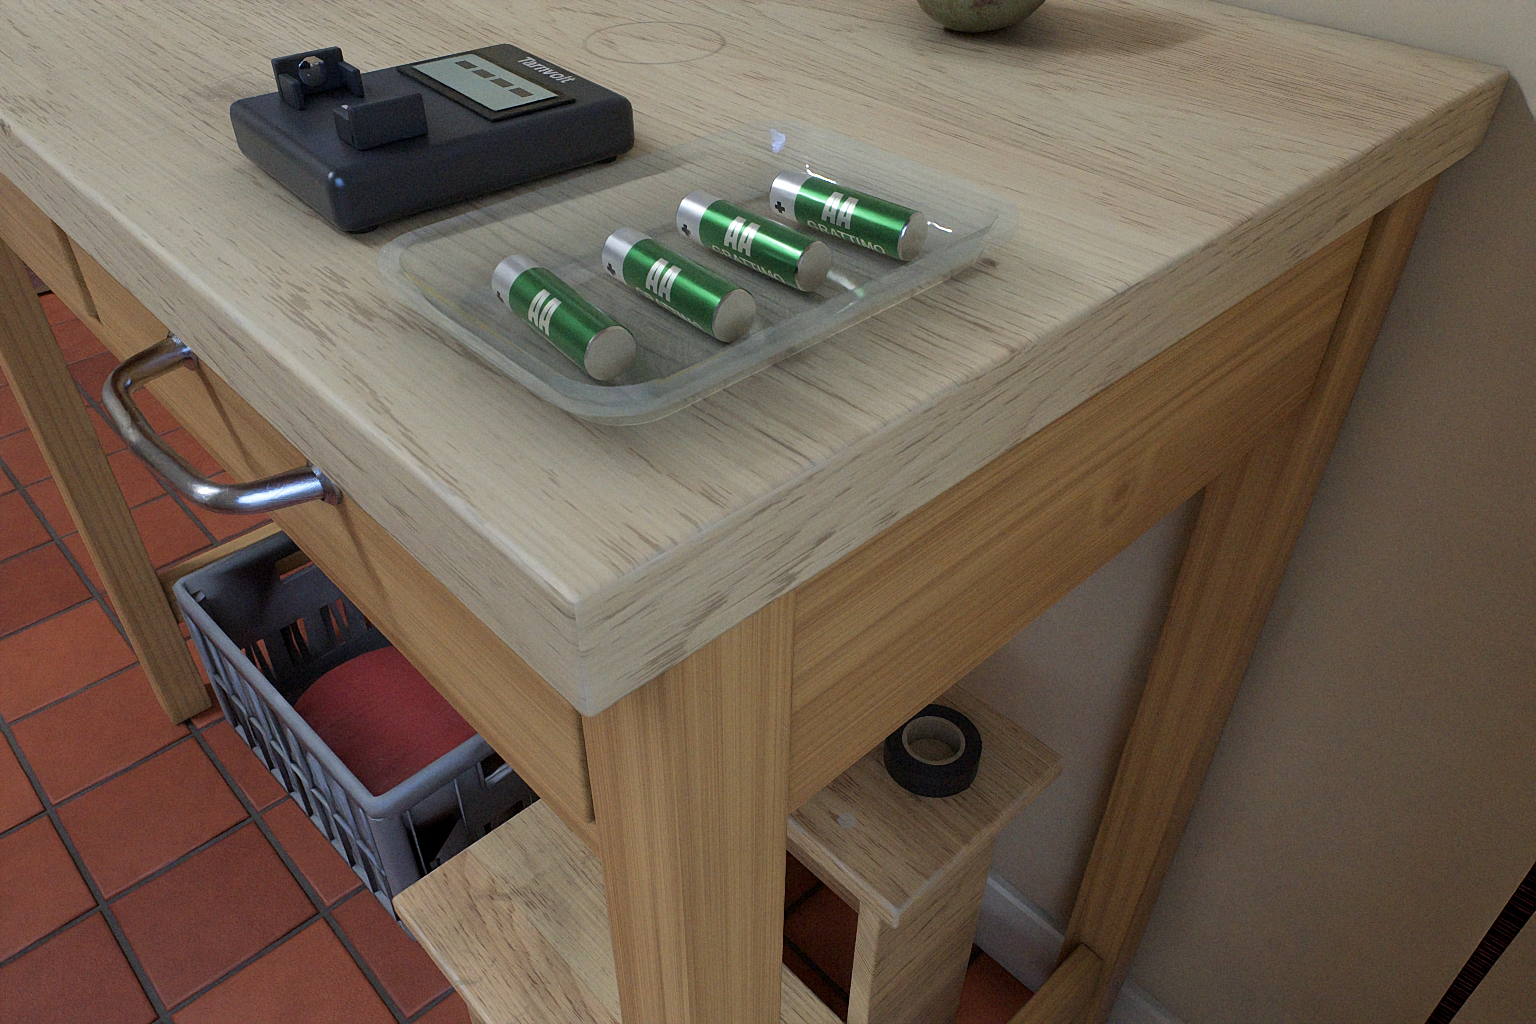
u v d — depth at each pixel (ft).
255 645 4.178
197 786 4.076
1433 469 1.956
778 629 0.990
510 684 1.201
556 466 0.849
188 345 1.188
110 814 3.978
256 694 3.668
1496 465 1.877
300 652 4.345
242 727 4.188
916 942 2.619
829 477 0.873
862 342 0.997
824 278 1.047
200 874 3.797
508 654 1.165
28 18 1.728
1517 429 1.829
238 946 3.596
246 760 4.172
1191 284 1.182
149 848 3.872
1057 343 1.034
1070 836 3.116
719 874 1.129
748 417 0.903
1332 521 2.137
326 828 3.768
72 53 1.599
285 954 3.575
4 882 3.764
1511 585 1.943
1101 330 1.084
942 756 2.470
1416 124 1.447
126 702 4.382
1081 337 1.062
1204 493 2.320
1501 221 1.720
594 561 0.766
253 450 1.584
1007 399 1.017
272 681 4.312
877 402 0.922
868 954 2.477
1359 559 2.130
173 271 1.106
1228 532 2.112
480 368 0.956
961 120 1.430
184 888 3.755
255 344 1.006
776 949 1.319
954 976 2.982
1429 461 1.955
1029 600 1.435
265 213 1.192
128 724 4.297
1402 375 1.927
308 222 1.176
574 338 0.901
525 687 1.170
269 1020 3.410
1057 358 1.048
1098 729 2.851
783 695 1.050
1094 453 1.362
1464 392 1.865
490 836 3.111
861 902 2.398
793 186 1.127
